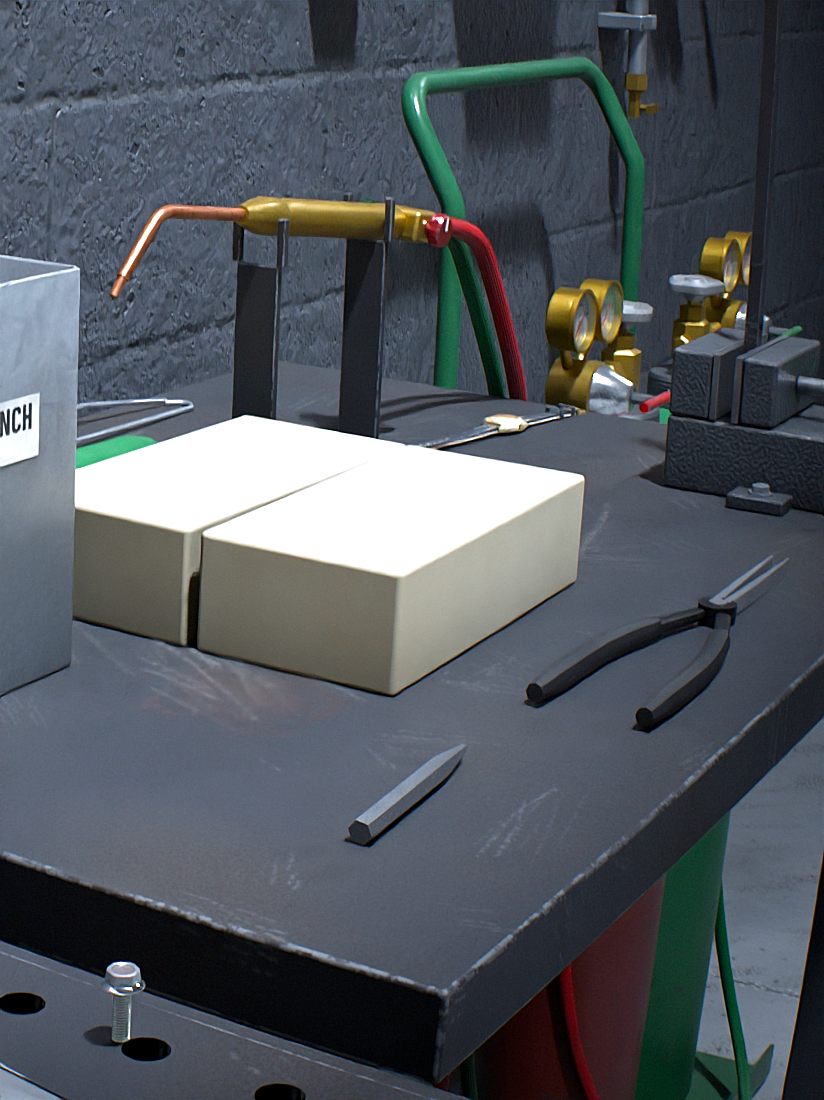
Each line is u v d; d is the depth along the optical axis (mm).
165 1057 683
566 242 2419
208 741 994
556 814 911
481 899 830
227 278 1846
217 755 977
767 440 1391
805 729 1094
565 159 2388
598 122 2453
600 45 2432
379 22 2004
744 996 2485
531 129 2305
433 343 2177
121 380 1738
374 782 947
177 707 1036
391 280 2086
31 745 985
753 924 2677
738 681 1070
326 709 1035
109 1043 680
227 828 898
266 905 826
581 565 1266
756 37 2877
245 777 952
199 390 1705
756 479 1399
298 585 1072
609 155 2491
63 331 1046
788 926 2667
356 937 798
